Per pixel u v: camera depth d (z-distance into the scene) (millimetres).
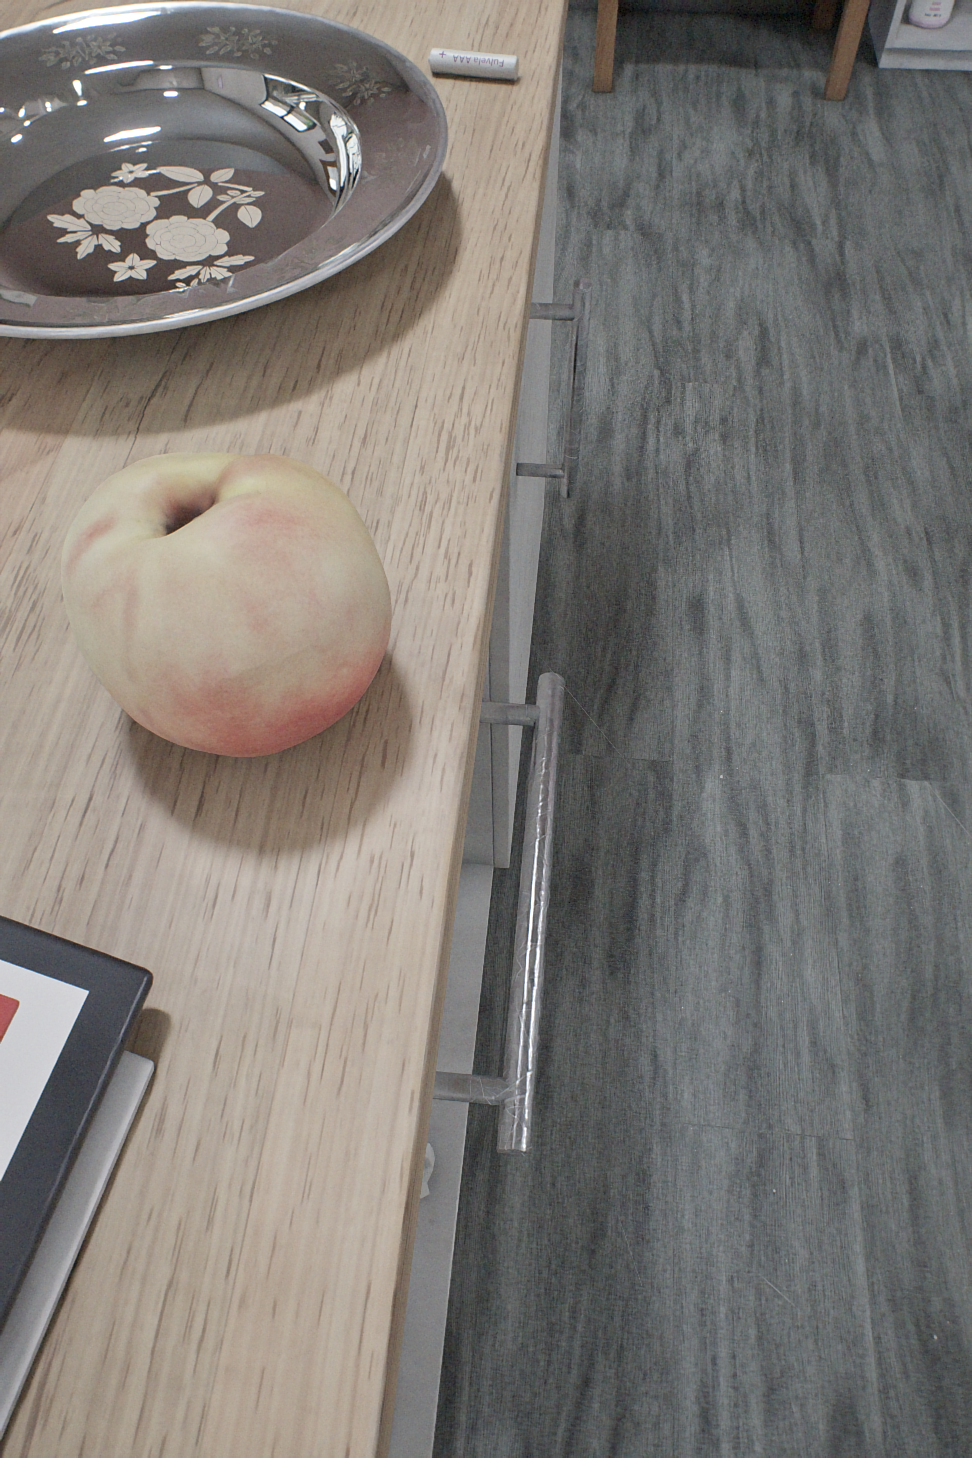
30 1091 218
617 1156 1074
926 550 1539
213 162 466
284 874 270
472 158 467
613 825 1289
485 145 473
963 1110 1095
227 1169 230
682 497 1607
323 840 276
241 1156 232
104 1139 229
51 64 463
